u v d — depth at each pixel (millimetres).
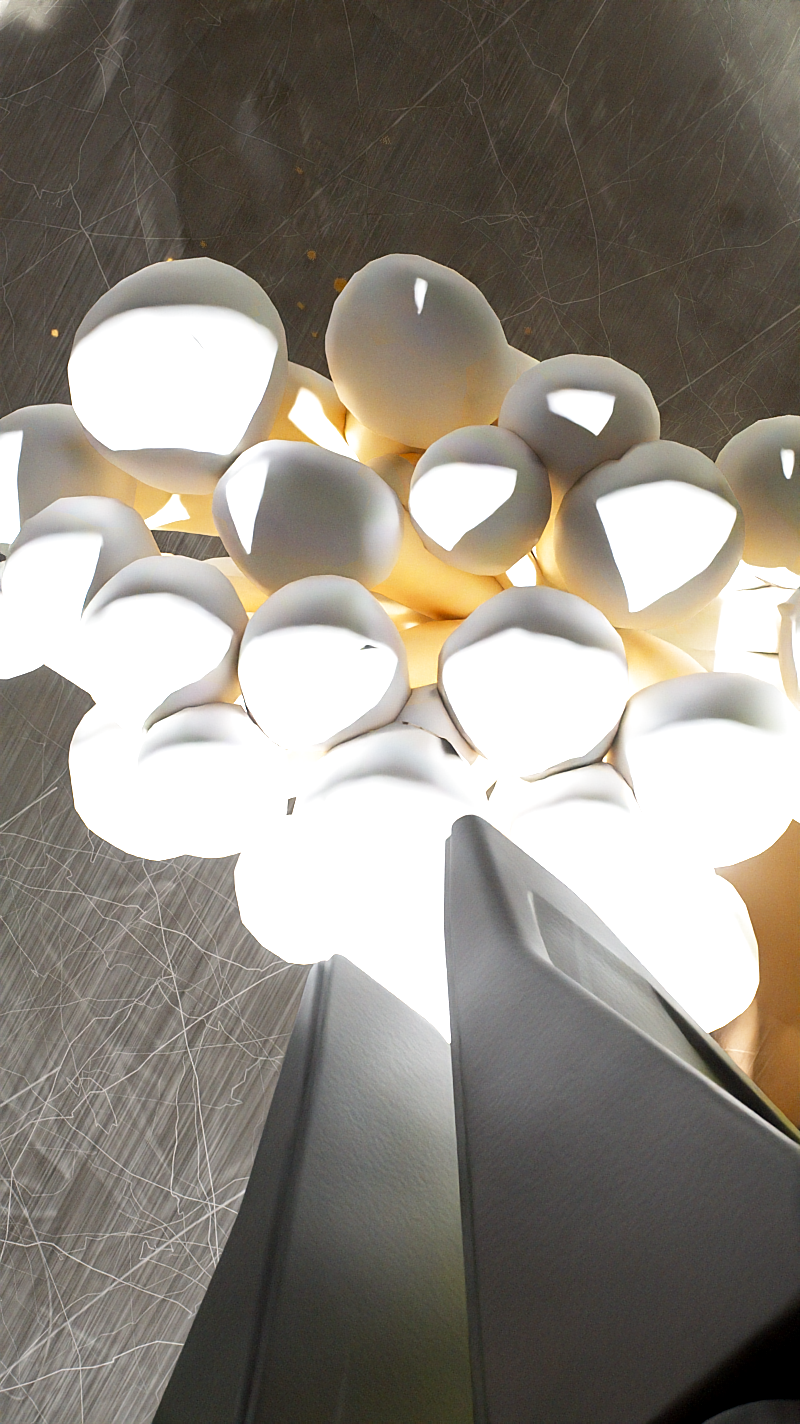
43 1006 303
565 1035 117
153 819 209
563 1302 98
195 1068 298
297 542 214
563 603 205
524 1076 118
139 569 212
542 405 214
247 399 217
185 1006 298
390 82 289
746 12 278
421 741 205
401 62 288
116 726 220
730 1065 150
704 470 210
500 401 231
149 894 299
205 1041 298
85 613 214
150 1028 300
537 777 206
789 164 277
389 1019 163
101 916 301
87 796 221
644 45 281
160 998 299
